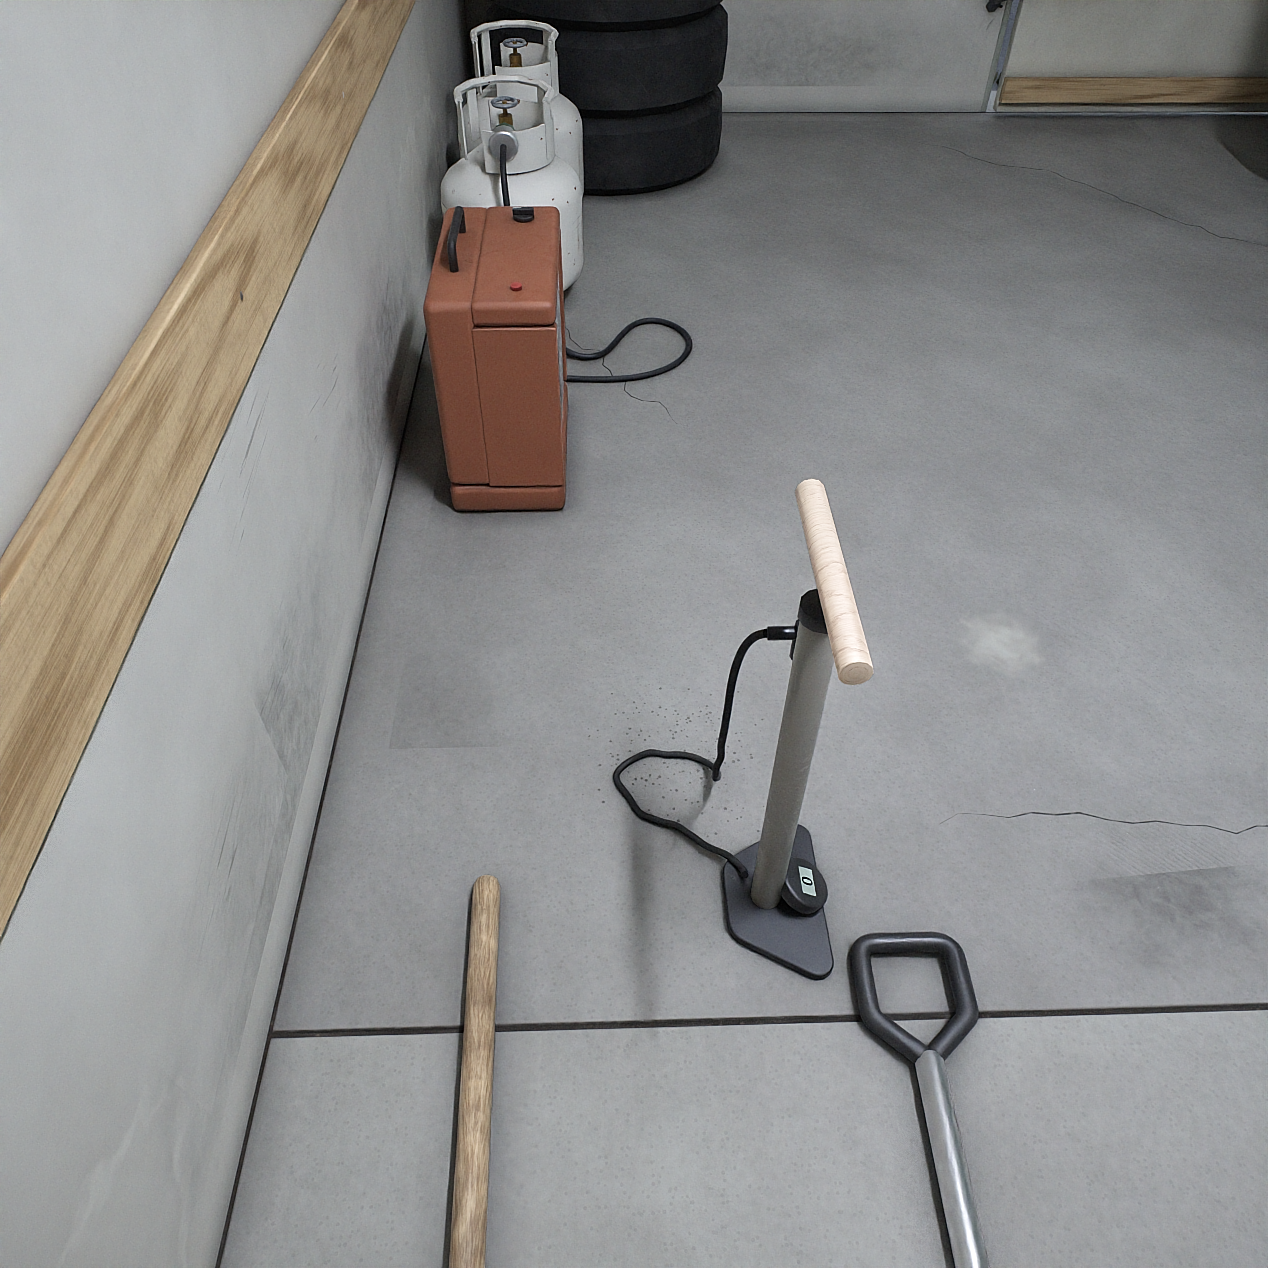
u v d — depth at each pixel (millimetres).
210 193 1000
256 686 1108
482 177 2057
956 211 2700
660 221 2638
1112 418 2009
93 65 771
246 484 1088
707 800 1353
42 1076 679
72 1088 717
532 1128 1059
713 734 1433
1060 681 1511
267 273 1110
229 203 1020
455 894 1251
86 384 753
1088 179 2863
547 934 1214
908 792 1365
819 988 1169
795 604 1623
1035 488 1845
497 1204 1008
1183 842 1314
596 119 2611
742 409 2019
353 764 1390
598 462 1888
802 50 3099
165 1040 868
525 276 1557
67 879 715
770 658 1538
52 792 663
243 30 1101
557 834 1313
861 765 1397
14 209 663
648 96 2558
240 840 1052
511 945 1203
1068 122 3185
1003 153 2995
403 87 2012
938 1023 1142
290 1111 1068
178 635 908
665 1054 1114
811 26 3053
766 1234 991
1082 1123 1067
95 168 772
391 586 1643
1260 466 1899
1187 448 1938
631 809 1342
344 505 1499
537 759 1399
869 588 1651
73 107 741
